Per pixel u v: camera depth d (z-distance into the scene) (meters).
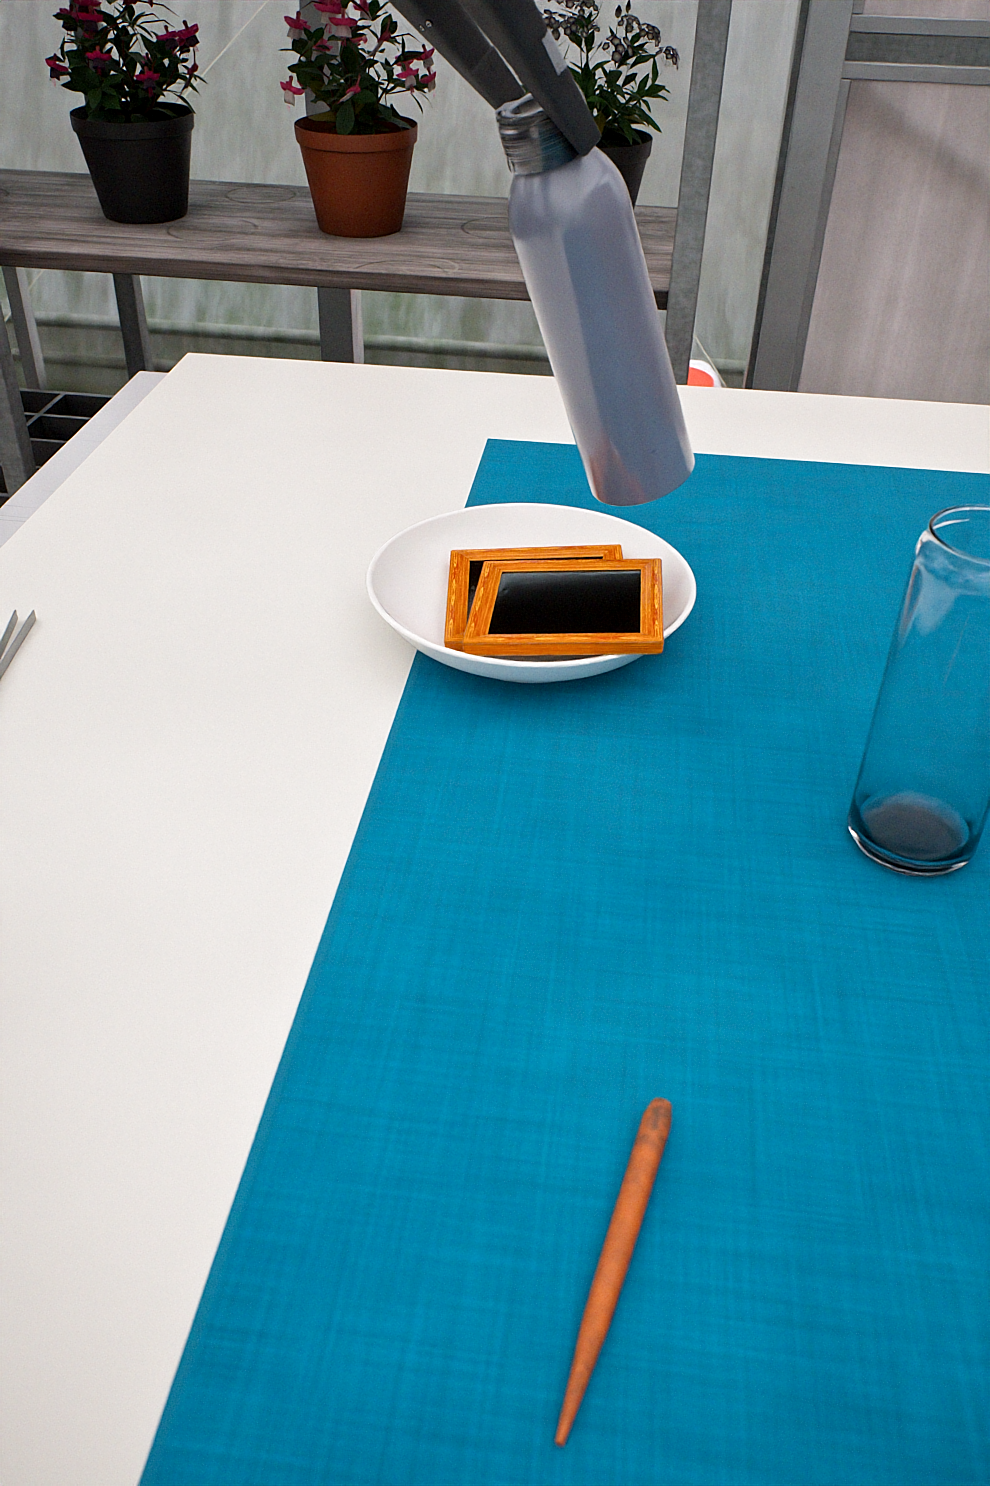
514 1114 0.508
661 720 0.734
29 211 1.495
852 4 1.464
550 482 0.997
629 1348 0.431
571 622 0.738
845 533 0.935
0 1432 0.406
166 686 0.755
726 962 0.578
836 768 0.700
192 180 1.639
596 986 0.565
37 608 0.826
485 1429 0.408
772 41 2.912
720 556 0.901
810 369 1.814
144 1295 0.444
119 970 0.569
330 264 1.342
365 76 1.339
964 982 0.571
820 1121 0.508
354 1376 0.421
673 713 0.740
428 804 0.667
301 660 0.781
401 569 0.823
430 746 0.709
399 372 1.192
